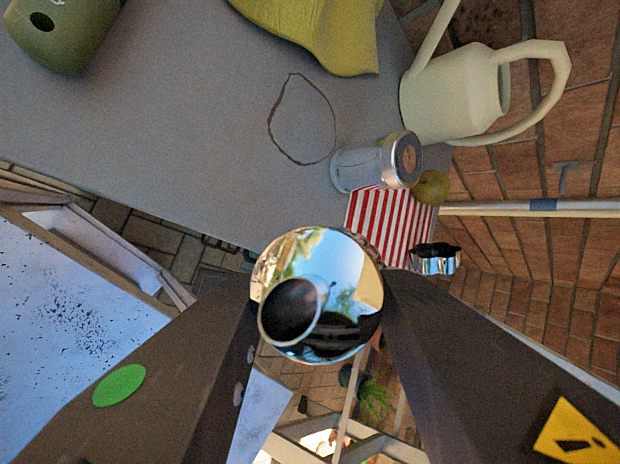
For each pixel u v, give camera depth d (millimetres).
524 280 1489
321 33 244
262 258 88
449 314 73
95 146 158
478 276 1663
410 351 70
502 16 329
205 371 60
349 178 279
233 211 225
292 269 83
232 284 97
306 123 272
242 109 221
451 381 54
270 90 238
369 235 371
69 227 649
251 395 266
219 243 518
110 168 164
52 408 162
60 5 125
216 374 59
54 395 162
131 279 738
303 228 87
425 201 413
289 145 260
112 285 176
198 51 193
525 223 844
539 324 1380
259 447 281
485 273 1642
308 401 1496
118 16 160
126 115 167
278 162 253
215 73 203
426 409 60
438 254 421
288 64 249
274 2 213
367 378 1711
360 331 77
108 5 139
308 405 1486
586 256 932
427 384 59
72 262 161
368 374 1722
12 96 134
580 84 383
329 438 1771
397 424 1095
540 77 385
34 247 149
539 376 54
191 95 193
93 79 155
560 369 55
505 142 540
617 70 353
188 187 198
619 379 1134
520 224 862
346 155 278
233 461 259
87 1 131
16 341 148
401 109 391
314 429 1206
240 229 232
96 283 170
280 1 216
